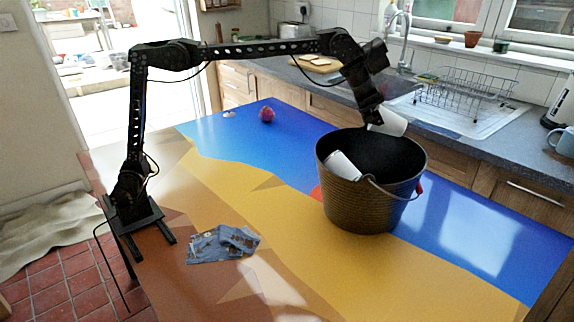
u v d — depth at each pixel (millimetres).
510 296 816
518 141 1254
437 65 1854
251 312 781
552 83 1480
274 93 2211
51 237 2040
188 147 1453
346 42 769
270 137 1528
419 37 1943
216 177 1255
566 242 967
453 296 815
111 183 1227
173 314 779
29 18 1989
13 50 1910
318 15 2420
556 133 1307
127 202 970
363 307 790
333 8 2289
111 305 1688
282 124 1645
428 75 1830
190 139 1516
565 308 1214
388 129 886
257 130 1590
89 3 7536
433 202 1121
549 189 1116
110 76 4476
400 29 2069
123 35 7319
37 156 2198
